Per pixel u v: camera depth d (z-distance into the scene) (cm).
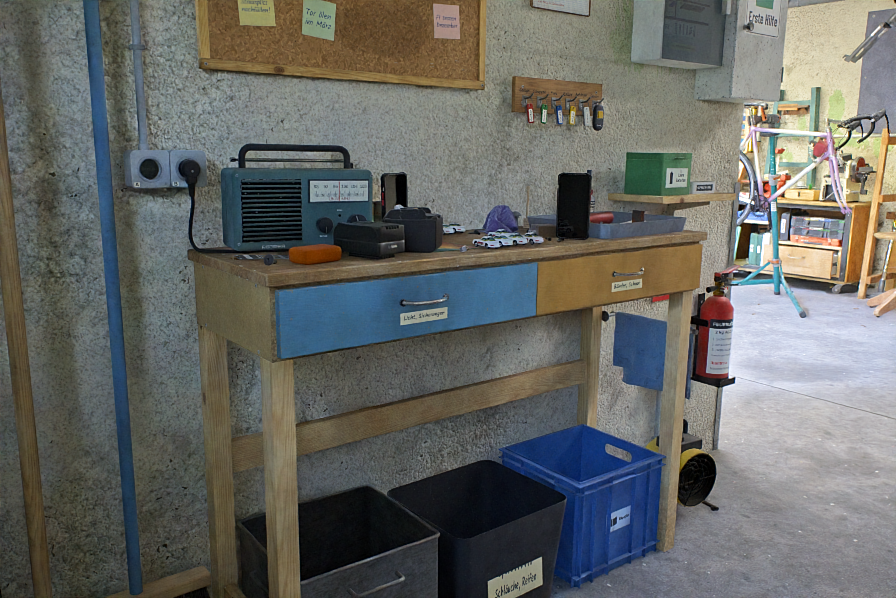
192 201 145.7
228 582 165.0
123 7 138.7
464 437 207.3
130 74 141.1
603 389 241.6
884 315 530.4
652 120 234.6
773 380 375.7
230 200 143.3
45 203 135.9
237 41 150.8
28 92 131.5
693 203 237.2
